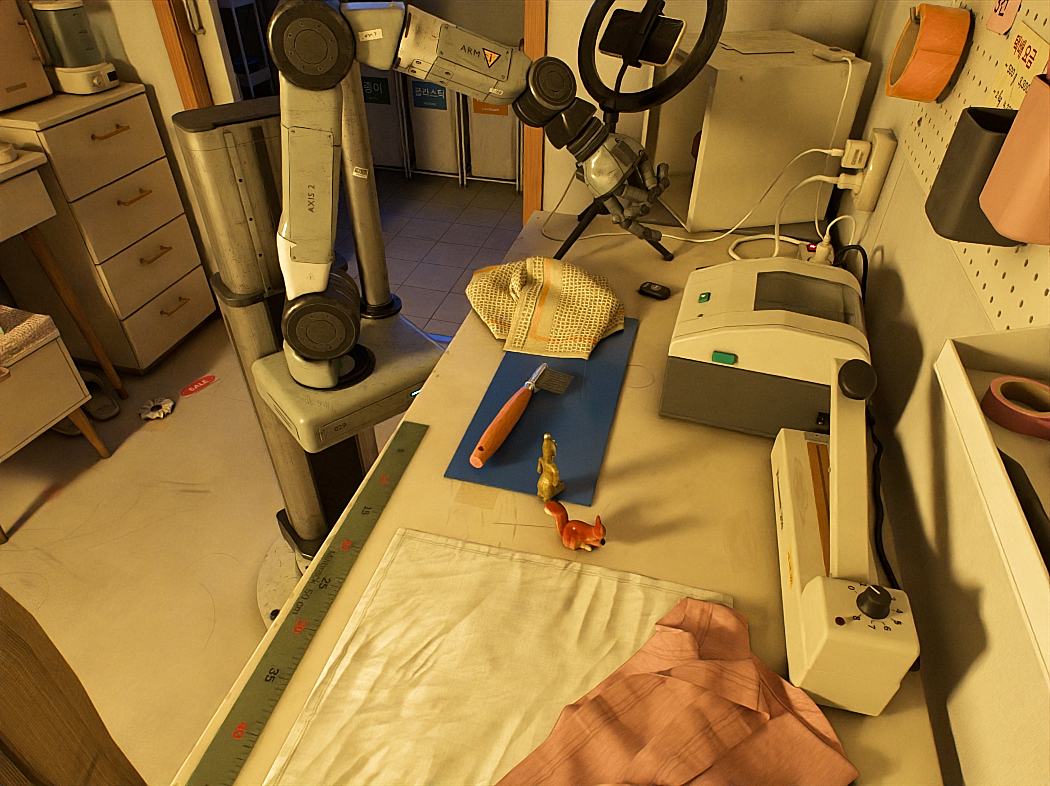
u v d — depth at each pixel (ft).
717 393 2.734
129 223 6.343
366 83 10.604
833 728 1.874
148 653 4.607
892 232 3.281
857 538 1.966
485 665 2.000
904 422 2.684
